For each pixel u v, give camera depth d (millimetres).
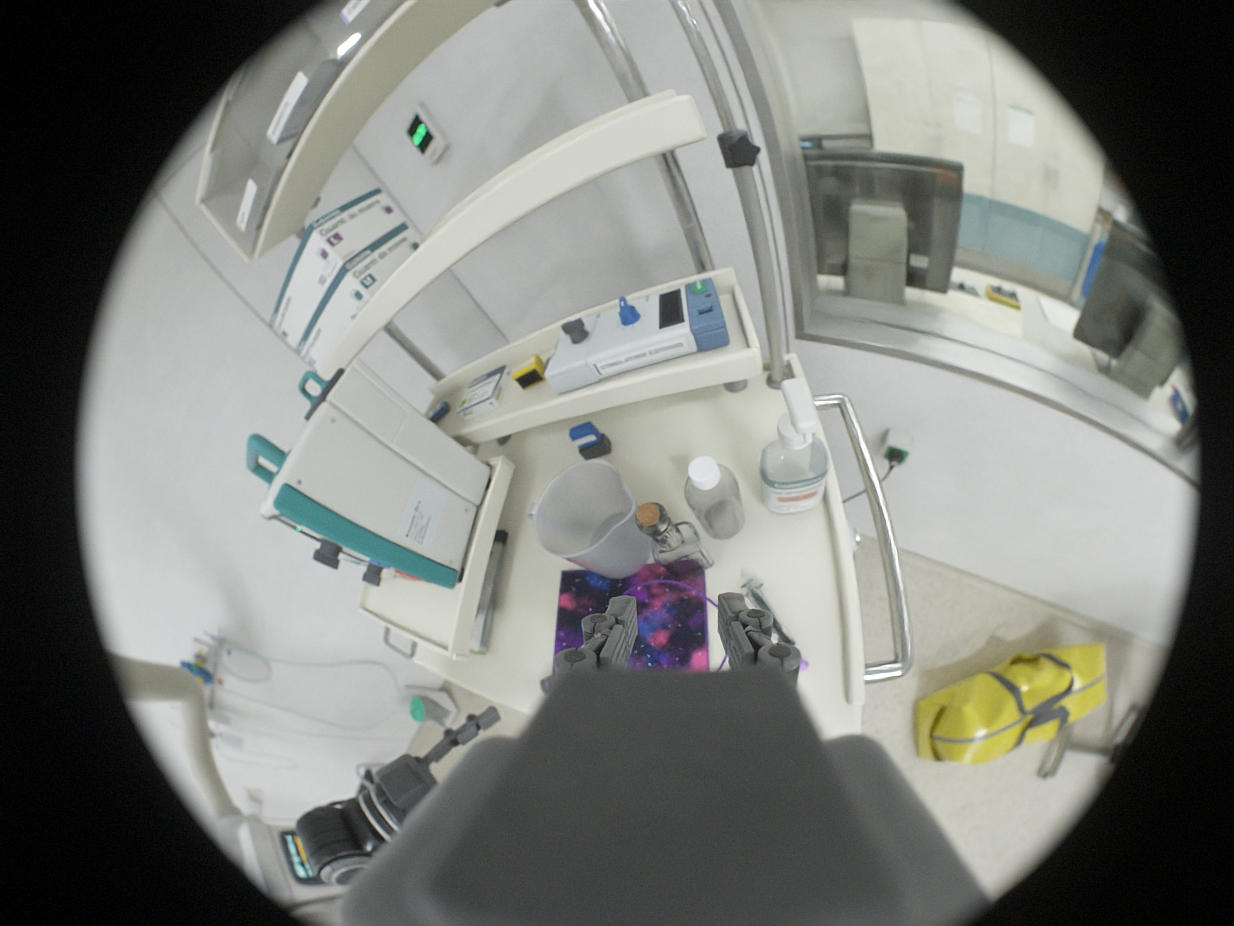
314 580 833
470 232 184
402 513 292
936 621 808
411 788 139
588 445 531
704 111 275
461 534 366
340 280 212
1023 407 310
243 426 534
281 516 189
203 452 409
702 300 306
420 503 316
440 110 352
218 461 466
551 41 202
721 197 403
